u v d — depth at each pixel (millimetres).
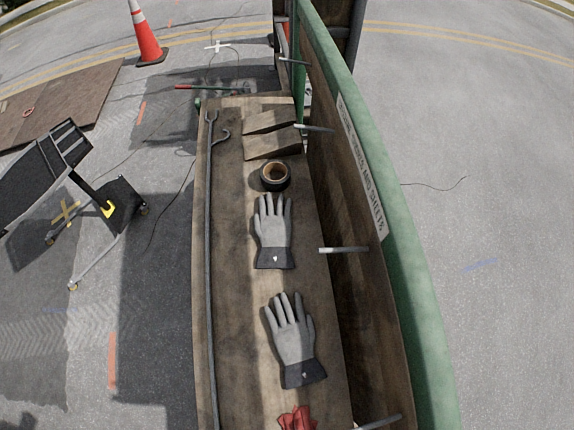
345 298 855
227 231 807
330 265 1051
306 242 786
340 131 510
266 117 974
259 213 812
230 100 1078
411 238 335
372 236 409
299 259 764
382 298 386
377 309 409
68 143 1229
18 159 1209
